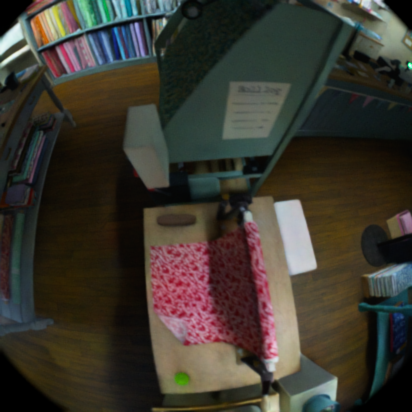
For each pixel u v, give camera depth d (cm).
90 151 189.5
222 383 56.6
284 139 81.6
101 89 230.3
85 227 158.2
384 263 147.7
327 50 42.1
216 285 71.2
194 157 90.8
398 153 206.5
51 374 98.4
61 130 202.0
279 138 83.2
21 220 124.6
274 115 68.8
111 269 145.7
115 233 157.5
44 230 154.5
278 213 122.2
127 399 101.0
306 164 189.5
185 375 56.8
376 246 152.6
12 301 101.8
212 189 105.0
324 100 146.5
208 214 83.6
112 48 223.8
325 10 35.7
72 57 212.7
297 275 147.6
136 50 232.8
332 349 120.6
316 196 175.8
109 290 139.0
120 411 93.6
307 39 39.5
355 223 165.7
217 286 70.9
